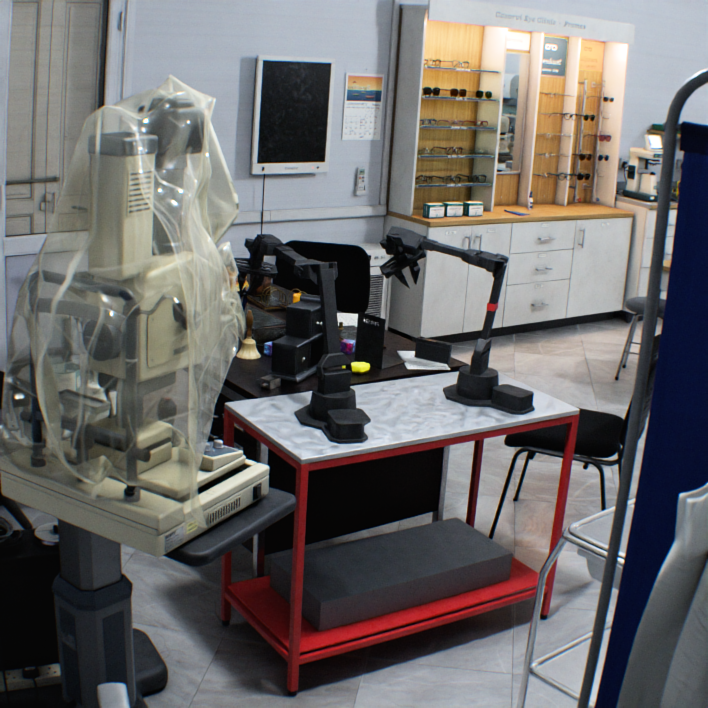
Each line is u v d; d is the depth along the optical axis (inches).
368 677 121.29
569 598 142.52
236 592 127.20
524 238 266.47
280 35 229.50
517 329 277.38
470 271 258.10
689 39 314.47
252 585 129.24
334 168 247.63
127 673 103.35
